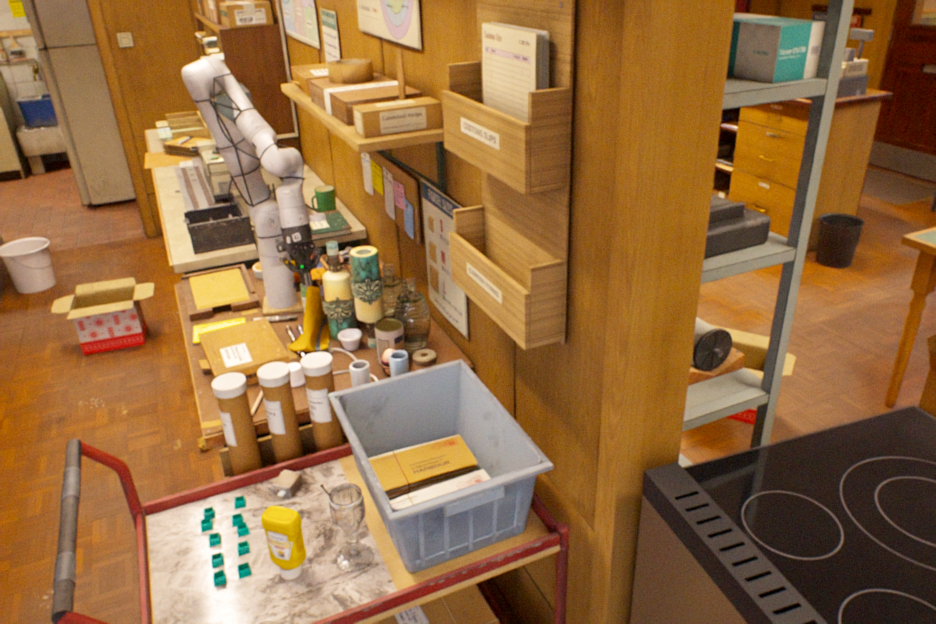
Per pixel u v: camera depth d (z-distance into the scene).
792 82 1.320
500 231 1.557
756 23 1.317
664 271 1.163
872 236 4.684
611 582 1.450
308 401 1.686
